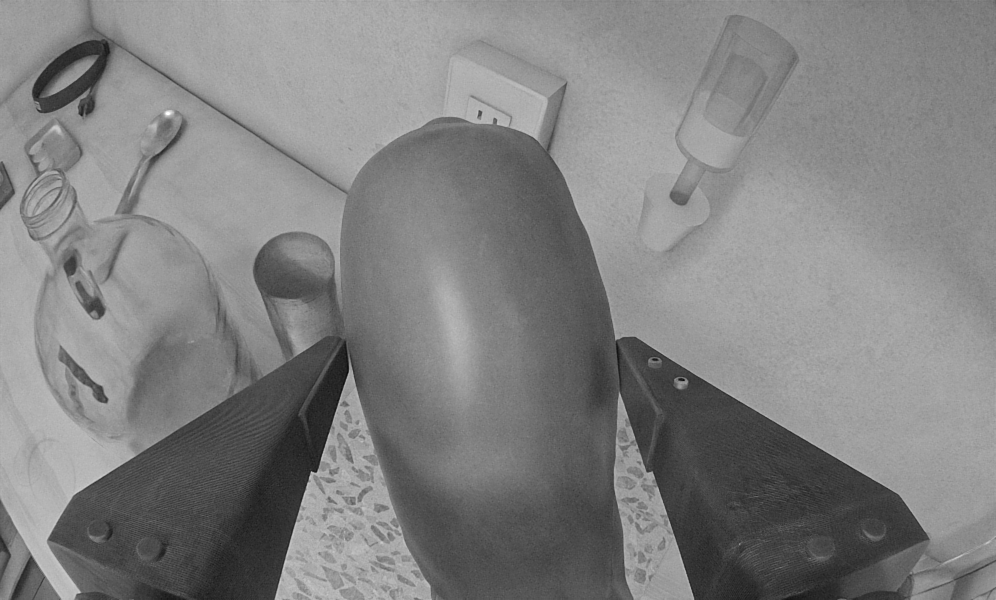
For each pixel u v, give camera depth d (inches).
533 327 4.10
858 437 16.24
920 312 11.77
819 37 9.30
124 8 25.07
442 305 4.04
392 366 4.21
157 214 21.40
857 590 2.01
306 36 18.31
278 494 2.96
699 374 19.17
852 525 2.23
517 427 4.01
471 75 14.07
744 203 13.51
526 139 4.89
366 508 16.51
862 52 8.83
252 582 2.33
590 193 16.44
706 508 2.75
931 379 12.68
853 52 8.99
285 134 23.81
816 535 2.22
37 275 18.09
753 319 15.96
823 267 13.17
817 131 10.87
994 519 13.15
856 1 8.12
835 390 15.63
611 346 4.68
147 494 2.36
